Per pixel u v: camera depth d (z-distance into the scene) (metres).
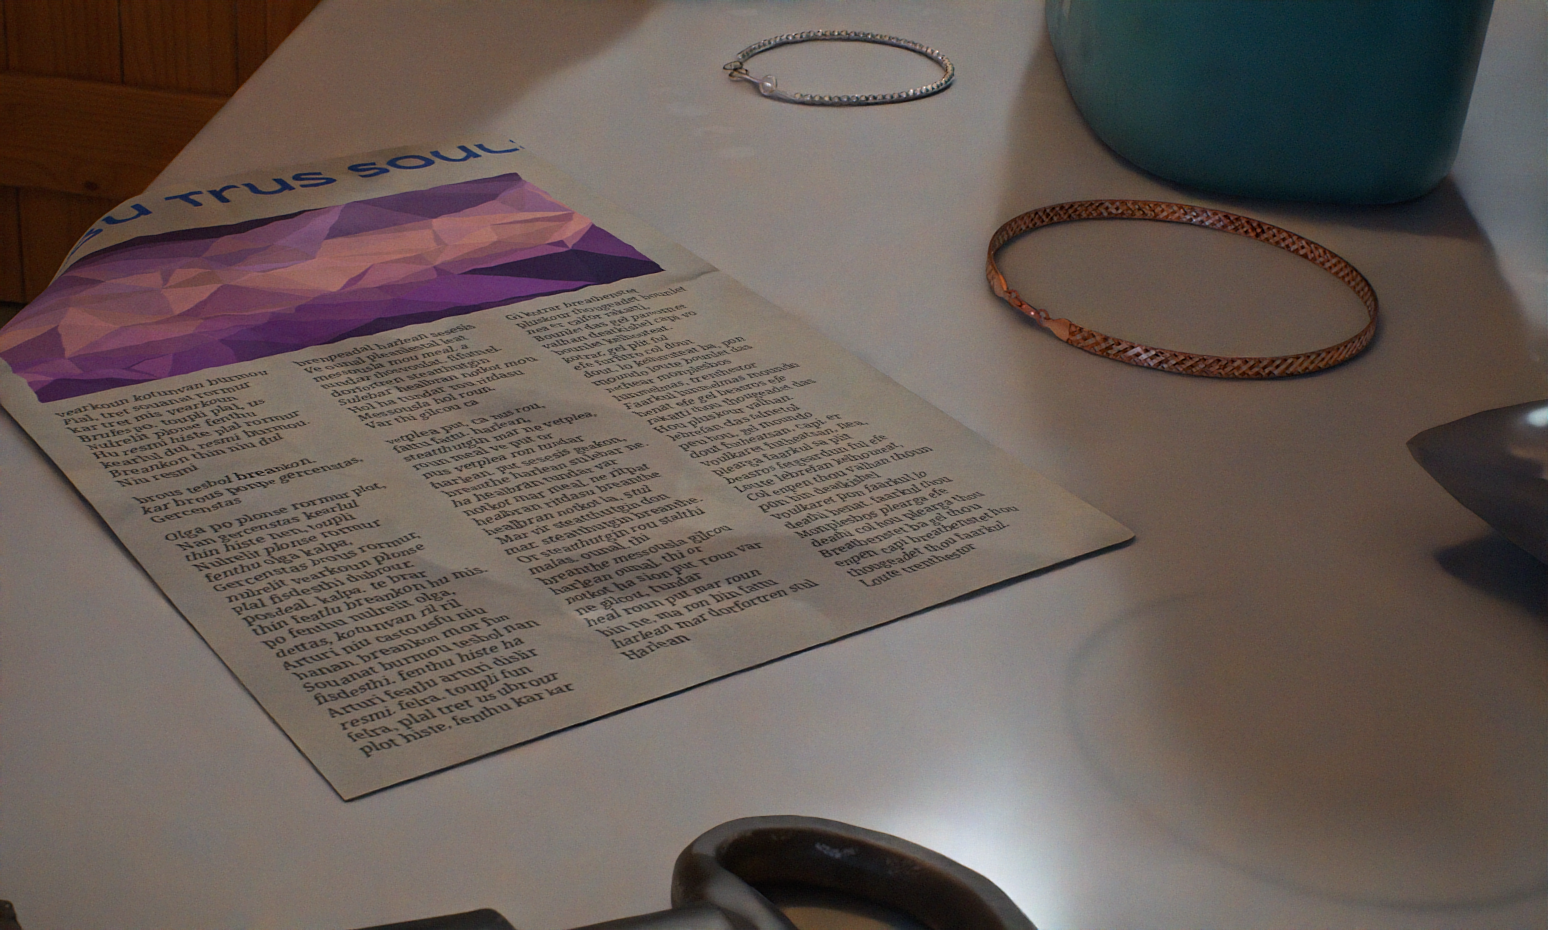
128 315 0.428
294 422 0.397
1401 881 0.309
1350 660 0.358
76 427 0.388
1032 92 0.590
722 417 0.412
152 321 0.427
